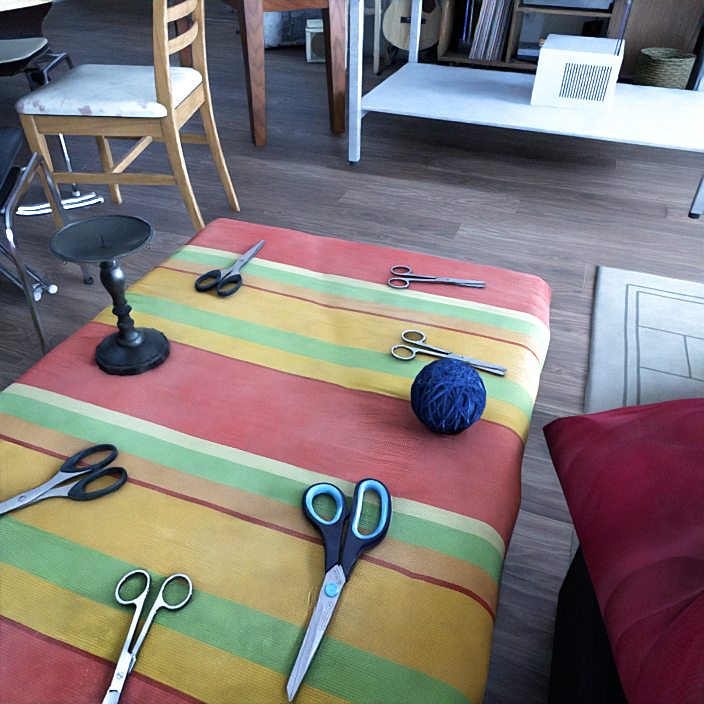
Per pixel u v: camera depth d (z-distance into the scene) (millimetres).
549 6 3197
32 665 461
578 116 2281
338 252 979
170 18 1506
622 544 515
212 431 662
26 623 486
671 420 576
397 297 877
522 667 904
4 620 488
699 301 1693
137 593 510
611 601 494
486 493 598
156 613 492
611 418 626
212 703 441
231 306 855
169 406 691
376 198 2228
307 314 846
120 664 455
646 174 2439
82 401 692
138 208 2139
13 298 1676
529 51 3330
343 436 657
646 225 2076
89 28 4654
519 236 2001
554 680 831
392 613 496
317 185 2317
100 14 5130
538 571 1030
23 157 2514
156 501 584
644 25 3017
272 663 463
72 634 479
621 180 2387
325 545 535
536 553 1057
